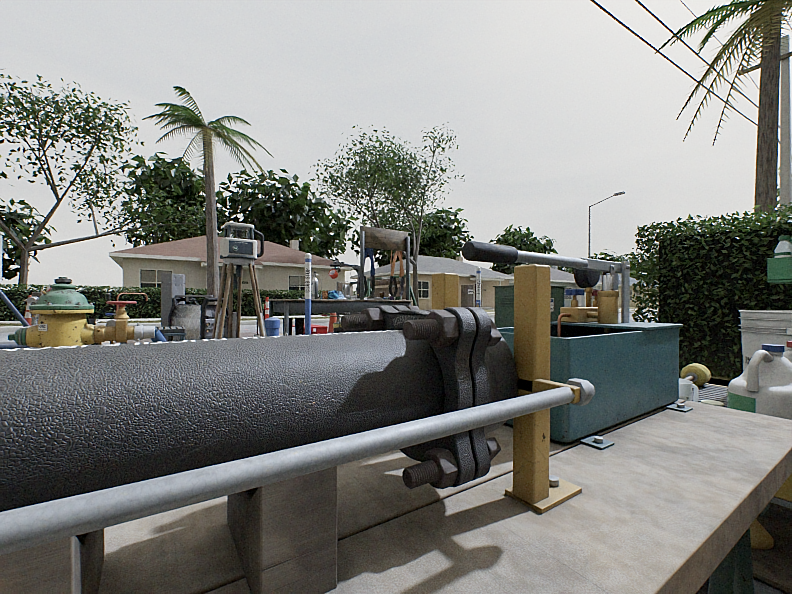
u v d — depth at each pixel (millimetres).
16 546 140
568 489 427
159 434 228
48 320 2056
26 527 142
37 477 196
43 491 198
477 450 355
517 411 308
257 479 190
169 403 235
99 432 212
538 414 398
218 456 248
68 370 222
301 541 270
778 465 515
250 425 258
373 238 4634
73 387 216
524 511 392
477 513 388
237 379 264
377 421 319
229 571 302
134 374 236
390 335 374
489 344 367
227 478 183
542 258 673
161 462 229
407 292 4886
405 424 252
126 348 255
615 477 468
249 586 281
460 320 339
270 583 257
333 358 313
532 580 294
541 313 401
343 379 306
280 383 278
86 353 239
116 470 216
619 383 656
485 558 320
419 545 337
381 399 320
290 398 277
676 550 330
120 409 221
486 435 614
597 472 482
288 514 264
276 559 259
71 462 204
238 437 254
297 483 268
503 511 392
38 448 197
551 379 581
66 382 216
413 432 248
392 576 298
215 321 1925
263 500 254
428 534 353
